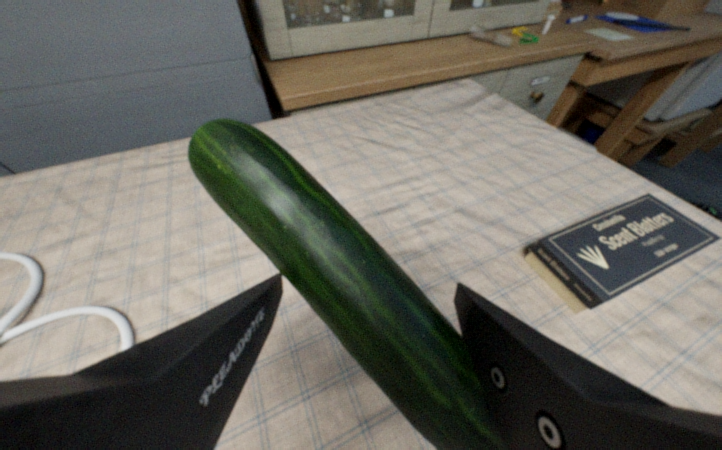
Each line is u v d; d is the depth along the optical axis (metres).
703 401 0.181
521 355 0.066
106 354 0.198
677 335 0.209
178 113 0.475
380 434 0.168
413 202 0.305
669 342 0.206
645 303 0.227
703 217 0.292
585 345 0.204
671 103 1.263
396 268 0.093
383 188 0.321
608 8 1.080
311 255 0.082
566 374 0.056
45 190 0.315
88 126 0.435
